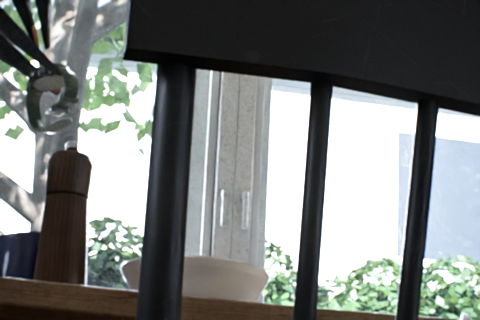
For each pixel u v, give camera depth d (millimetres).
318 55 660
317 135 665
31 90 1434
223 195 2550
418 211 679
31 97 1437
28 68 1458
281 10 664
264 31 657
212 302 1029
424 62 684
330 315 1050
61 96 1387
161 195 643
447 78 687
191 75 657
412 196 682
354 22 673
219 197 2567
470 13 708
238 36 653
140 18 645
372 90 679
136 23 643
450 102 691
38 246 1167
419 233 678
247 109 2644
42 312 1008
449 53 693
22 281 997
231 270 1157
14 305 990
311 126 668
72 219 1163
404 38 683
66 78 1390
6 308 1001
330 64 660
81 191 1178
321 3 670
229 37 652
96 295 1008
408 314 672
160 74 656
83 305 1002
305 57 658
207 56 646
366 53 670
